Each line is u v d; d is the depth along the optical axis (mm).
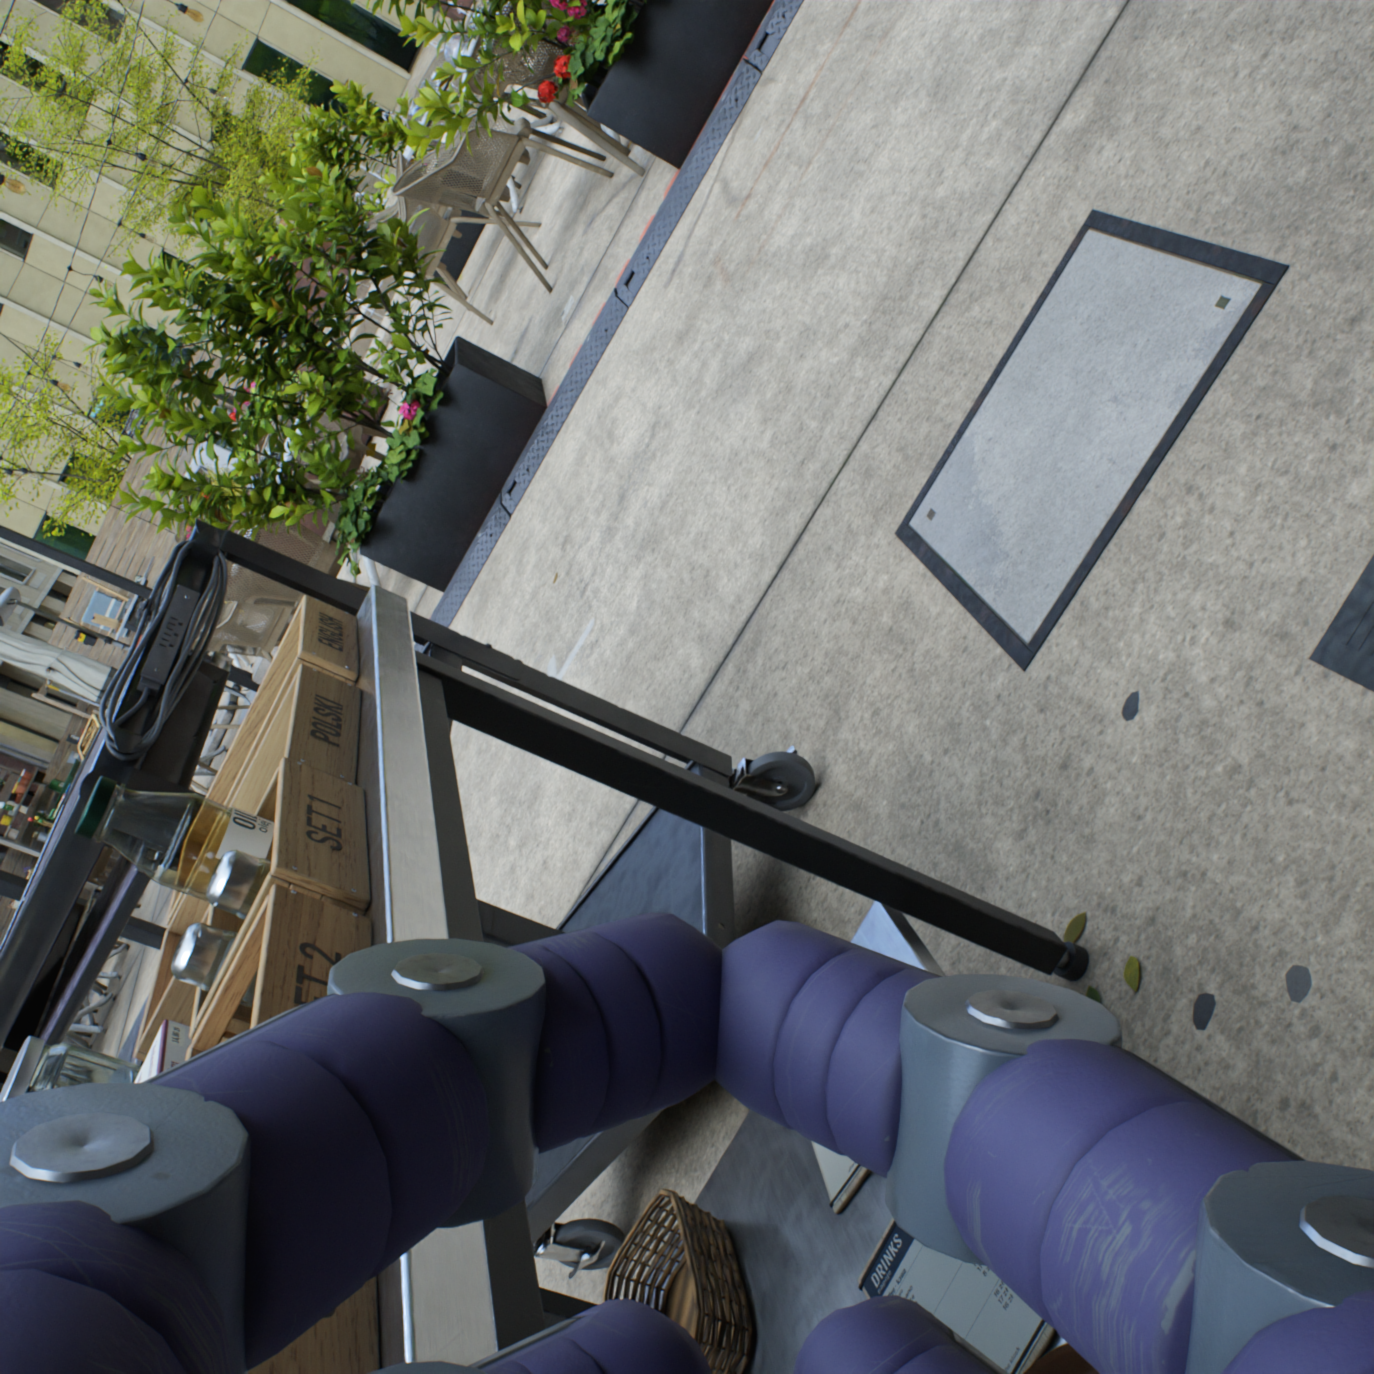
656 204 5779
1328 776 1549
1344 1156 1347
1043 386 2428
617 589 4110
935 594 2470
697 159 5270
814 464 3190
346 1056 120
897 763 2352
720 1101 2410
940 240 3080
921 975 147
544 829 3808
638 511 4243
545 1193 2354
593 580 4365
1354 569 1638
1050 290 2546
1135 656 1922
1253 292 2016
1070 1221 113
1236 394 1961
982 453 2521
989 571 2337
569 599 4516
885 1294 1392
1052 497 2261
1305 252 1955
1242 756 1673
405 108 10602
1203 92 2365
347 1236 112
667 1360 161
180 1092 110
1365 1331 89
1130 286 2313
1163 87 2491
